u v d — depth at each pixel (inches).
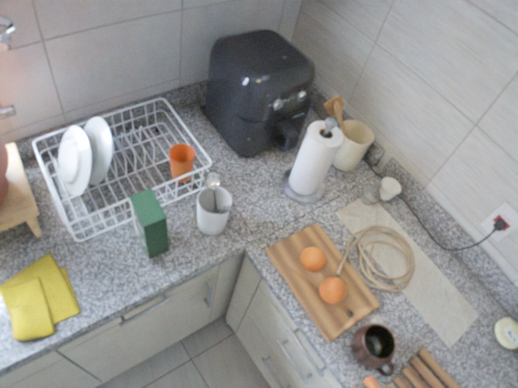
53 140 41.63
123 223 38.85
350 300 37.17
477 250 40.71
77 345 36.89
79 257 35.65
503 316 39.30
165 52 43.43
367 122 49.38
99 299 33.54
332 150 38.17
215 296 52.96
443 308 38.80
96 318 32.20
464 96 36.24
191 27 42.82
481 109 35.20
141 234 34.61
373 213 45.31
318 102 54.46
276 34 44.07
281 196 44.59
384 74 43.81
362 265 40.24
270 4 47.12
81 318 32.14
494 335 37.66
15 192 33.01
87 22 34.56
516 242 37.09
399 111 44.19
